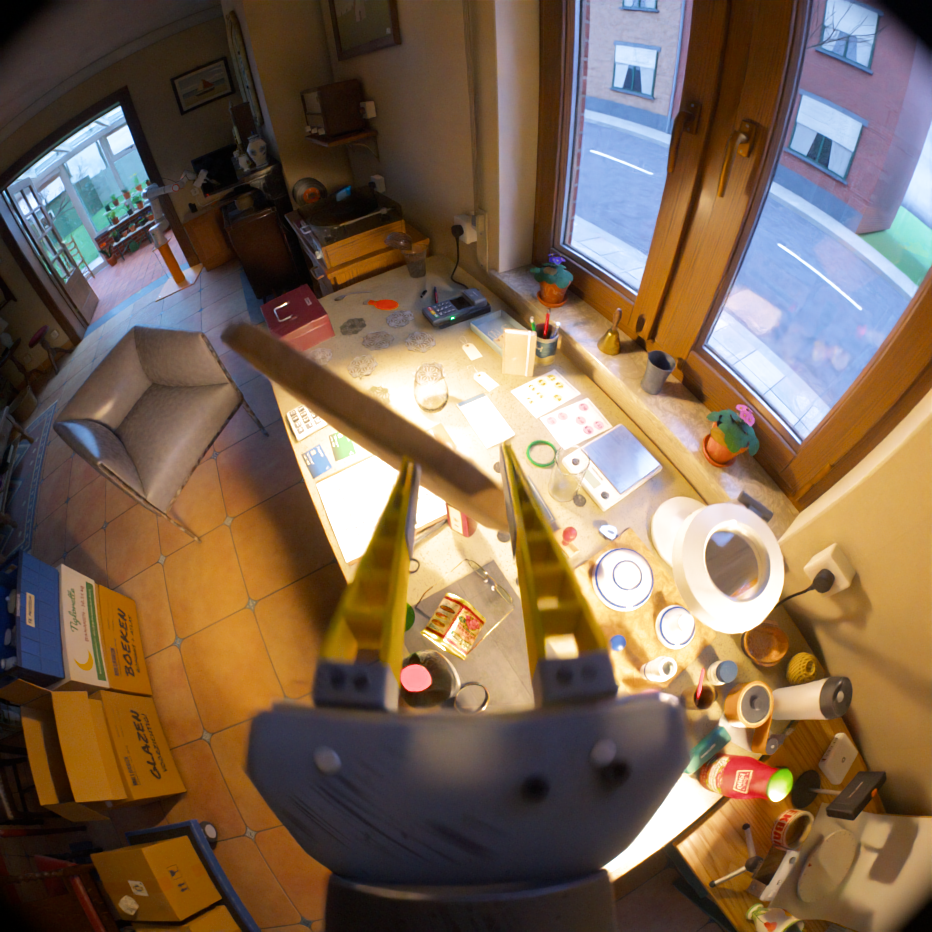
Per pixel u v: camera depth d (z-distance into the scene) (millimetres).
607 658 95
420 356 1074
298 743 74
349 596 117
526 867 51
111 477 1078
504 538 788
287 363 160
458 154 954
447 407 971
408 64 819
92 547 1620
